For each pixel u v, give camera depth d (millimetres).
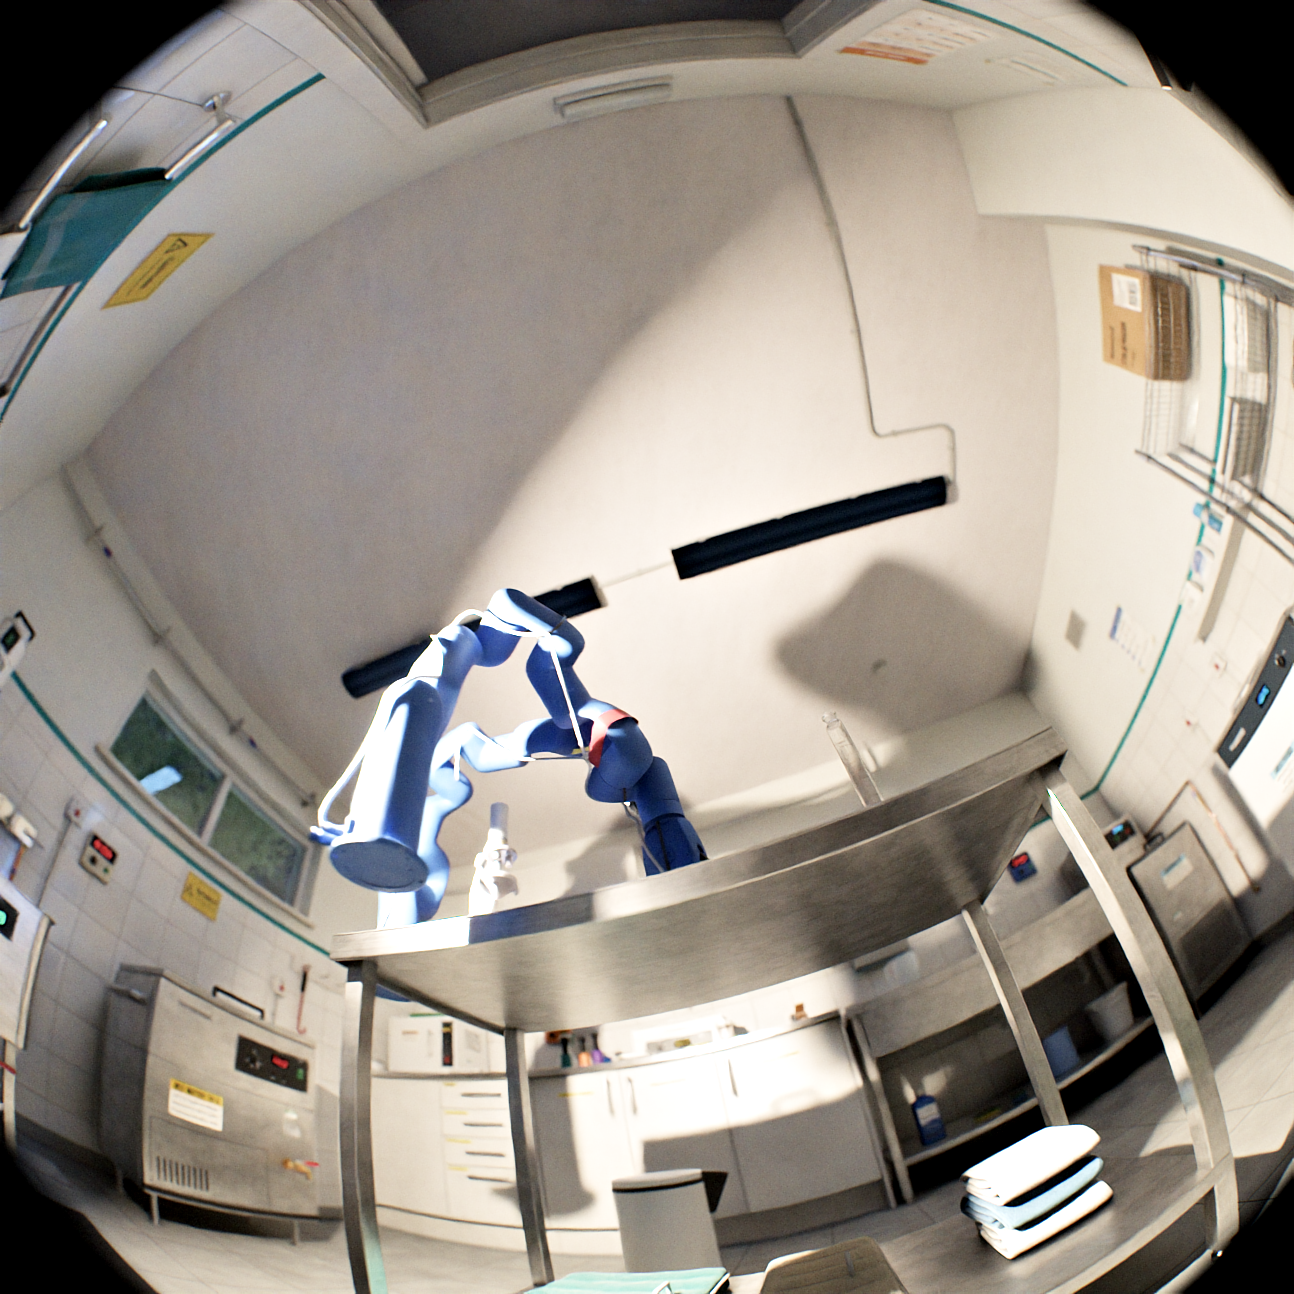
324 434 1525
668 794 890
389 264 1186
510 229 1204
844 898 701
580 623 2270
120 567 1418
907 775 2952
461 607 2119
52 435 716
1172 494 1292
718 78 760
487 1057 2264
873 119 946
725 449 1857
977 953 1581
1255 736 771
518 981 743
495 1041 2391
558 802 3039
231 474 1499
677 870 606
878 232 1298
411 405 1546
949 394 1760
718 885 576
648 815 868
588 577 2075
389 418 1556
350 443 1576
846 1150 1226
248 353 1223
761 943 763
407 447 1643
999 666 2913
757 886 614
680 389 1683
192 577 1711
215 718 1939
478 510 1862
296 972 1853
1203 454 1029
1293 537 686
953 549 2287
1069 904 1540
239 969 1526
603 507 1944
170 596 1728
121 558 1425
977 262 1348
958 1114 1489
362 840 498
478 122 756
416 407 1555
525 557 2026
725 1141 1381
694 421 1770
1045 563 2420
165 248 466
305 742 2446
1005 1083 1500
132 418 1162
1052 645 2583
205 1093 726
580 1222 1192
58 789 918
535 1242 566
